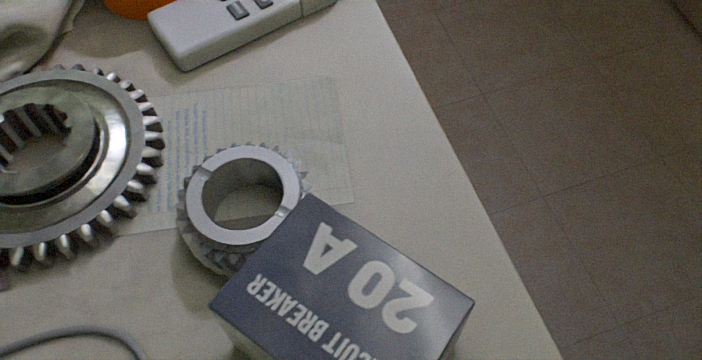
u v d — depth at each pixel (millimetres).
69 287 422
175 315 411
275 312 331
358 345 322
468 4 1618
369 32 551
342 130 493
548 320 1166
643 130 1403
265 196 459
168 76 522
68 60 531
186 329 406
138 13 550
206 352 398
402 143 486
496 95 1456
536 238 1257
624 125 1410
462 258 434
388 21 1584
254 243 396
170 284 423
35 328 406
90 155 454
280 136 489
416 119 499
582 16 1596
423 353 320
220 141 486
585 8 1612
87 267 429
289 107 504
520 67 1503
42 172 427
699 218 1283
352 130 493
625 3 1622
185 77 522
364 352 320
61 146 483
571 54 1526
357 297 336
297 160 477
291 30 552
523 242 1252
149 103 485
